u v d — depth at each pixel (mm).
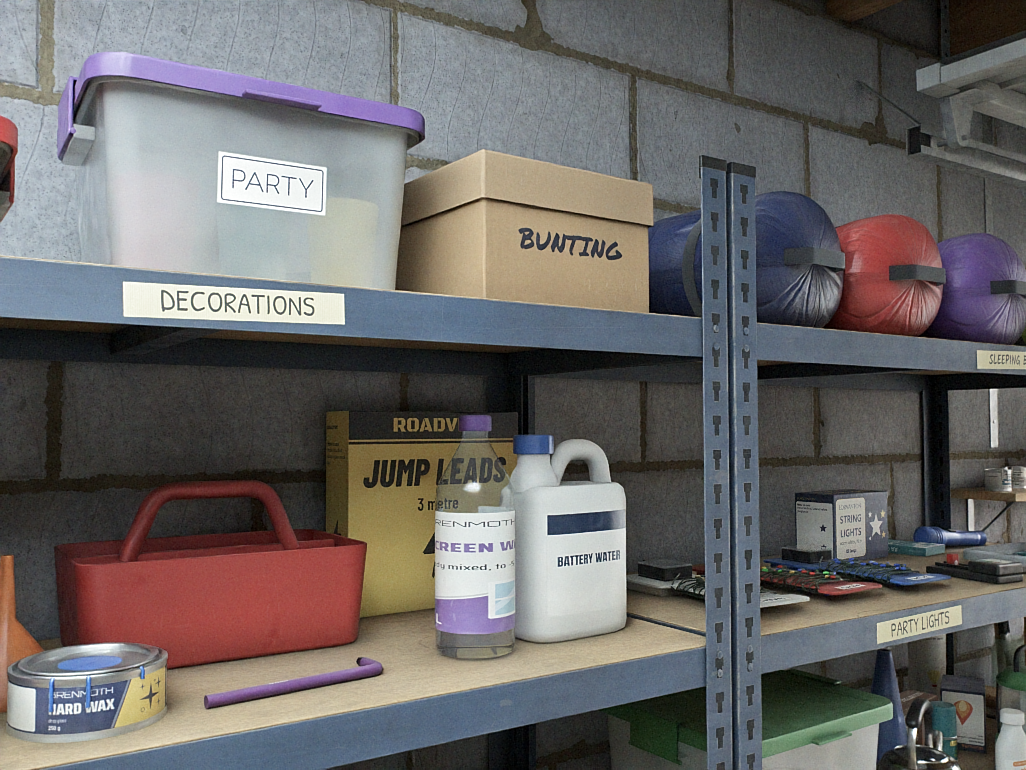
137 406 1126
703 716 1259
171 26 1164
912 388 1991
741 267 1065
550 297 992
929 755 1459
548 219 994
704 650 1015
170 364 1140
